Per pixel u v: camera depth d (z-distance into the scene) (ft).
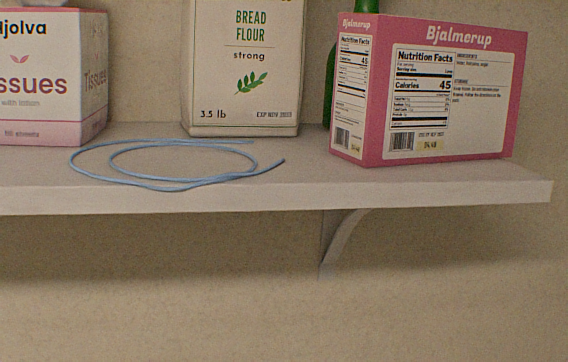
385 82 1.574
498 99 1.799
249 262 2.402
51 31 1.560
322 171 1.559
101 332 2.327
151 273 2.309
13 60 1.572
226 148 1.731
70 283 2.236
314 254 2.466
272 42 1.843
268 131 1.938
